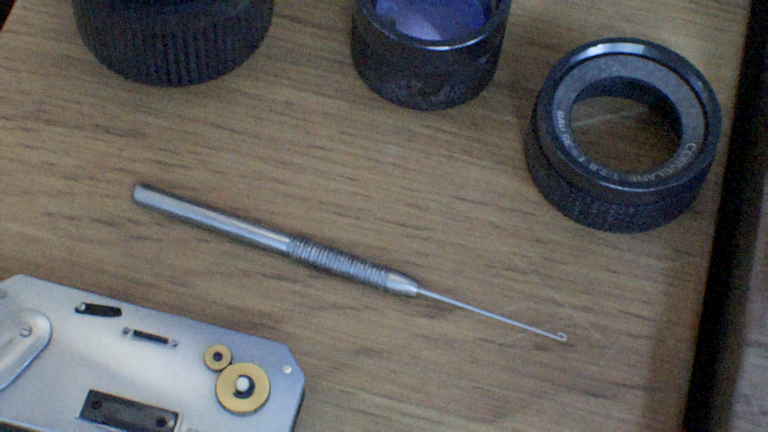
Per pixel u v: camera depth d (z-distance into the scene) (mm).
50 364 380
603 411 394
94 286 405
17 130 429
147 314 388
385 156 431
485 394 395
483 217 422
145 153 427
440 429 389
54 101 435
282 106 438
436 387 395
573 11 461
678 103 423
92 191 420
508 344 402
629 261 417
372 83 438
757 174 427
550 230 421
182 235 414
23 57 442
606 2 464
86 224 414
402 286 404
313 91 441
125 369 380
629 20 461
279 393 379
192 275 408
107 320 387
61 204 417
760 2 593
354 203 422
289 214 419
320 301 406
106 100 436
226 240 414
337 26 454
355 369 396
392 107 440
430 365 398
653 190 401
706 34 459
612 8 463
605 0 464
